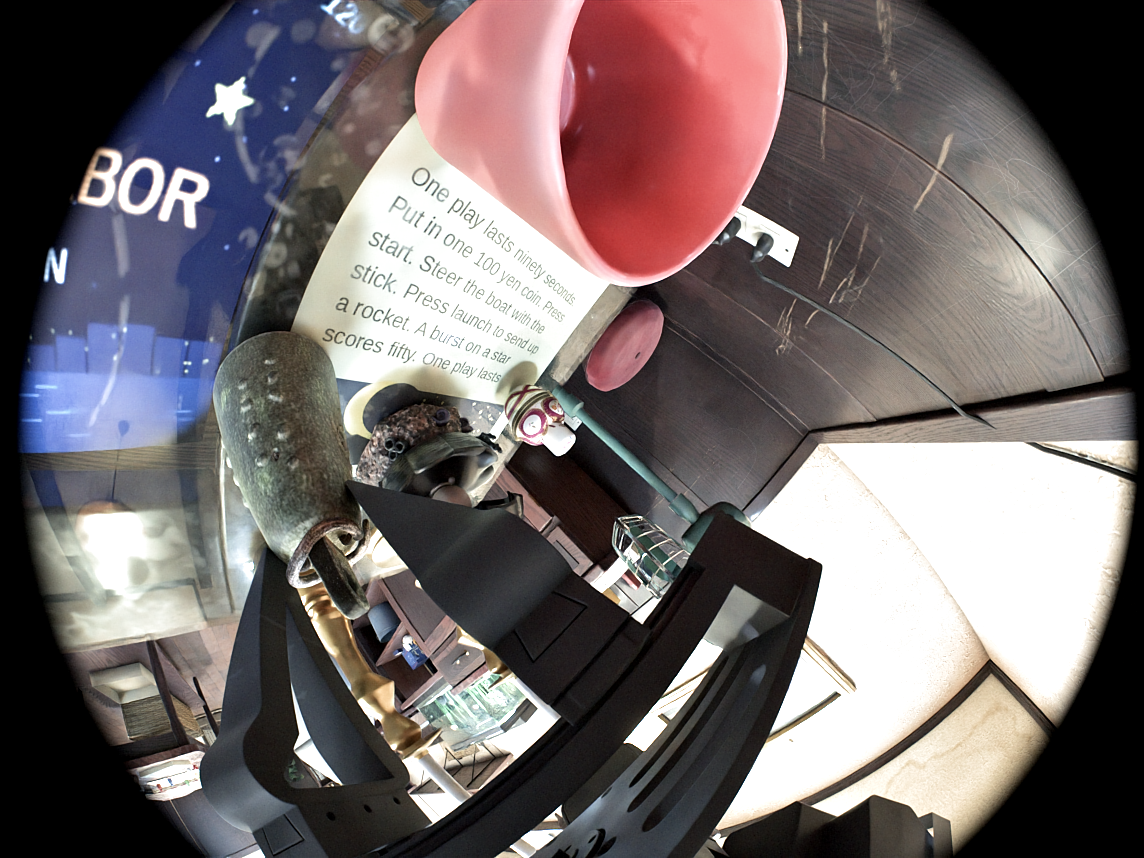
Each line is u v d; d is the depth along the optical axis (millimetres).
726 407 1000
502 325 200
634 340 838
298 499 67
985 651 413
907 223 125
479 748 1500
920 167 78
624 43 60
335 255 93
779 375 709
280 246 72
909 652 628
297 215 70
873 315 254
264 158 57
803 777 714
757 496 939
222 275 75
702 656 998
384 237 104
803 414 800
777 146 165
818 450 871
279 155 62
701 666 996
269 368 79
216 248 65
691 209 97
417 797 1903
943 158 58
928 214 101
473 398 230
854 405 469
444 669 955
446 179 104
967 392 179
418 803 1837
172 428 85
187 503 85
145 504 60
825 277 279
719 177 89
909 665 615
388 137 73
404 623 1050
